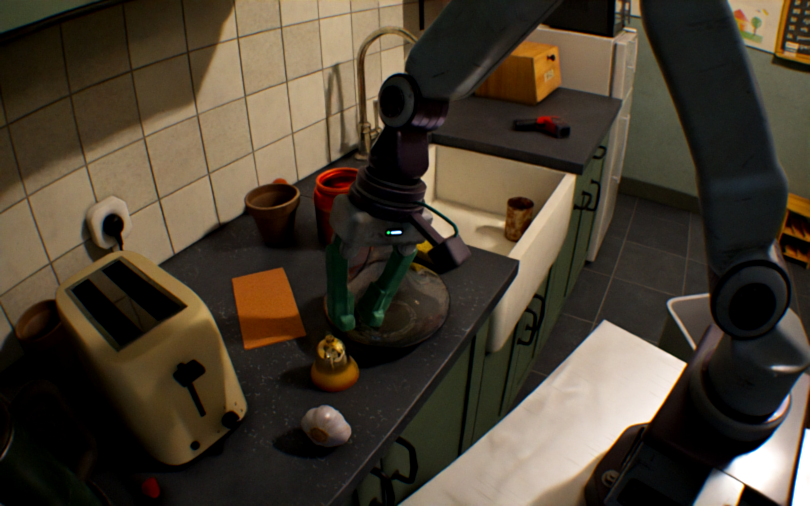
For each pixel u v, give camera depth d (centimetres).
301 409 63.9
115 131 78.5
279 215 94.6
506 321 103.7
